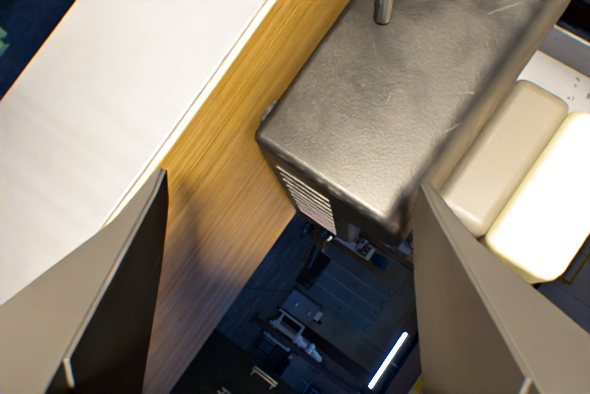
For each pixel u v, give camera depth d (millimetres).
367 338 12120
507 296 113
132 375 132
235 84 178
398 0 207
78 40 173
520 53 203
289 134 202
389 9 201
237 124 199
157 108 166
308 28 204
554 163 240
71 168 166
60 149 168
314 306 11764
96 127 167
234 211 260
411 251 11936
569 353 101
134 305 128
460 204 242
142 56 169
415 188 195
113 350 116
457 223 136
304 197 254
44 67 173
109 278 110
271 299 9900
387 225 195
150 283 141
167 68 167
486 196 241
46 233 164
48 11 1723
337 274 11966
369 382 11398
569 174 238
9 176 169
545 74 386
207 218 232
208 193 215
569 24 7666
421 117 197
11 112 172
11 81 1761
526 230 236
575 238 234
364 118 200
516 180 242
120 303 118
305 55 218
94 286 107
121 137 166
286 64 206
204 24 168
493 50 199
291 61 209
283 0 172
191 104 165
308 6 192
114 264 114
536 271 236
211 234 250
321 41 209
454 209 242
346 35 207
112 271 112
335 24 208
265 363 12164
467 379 119
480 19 201
